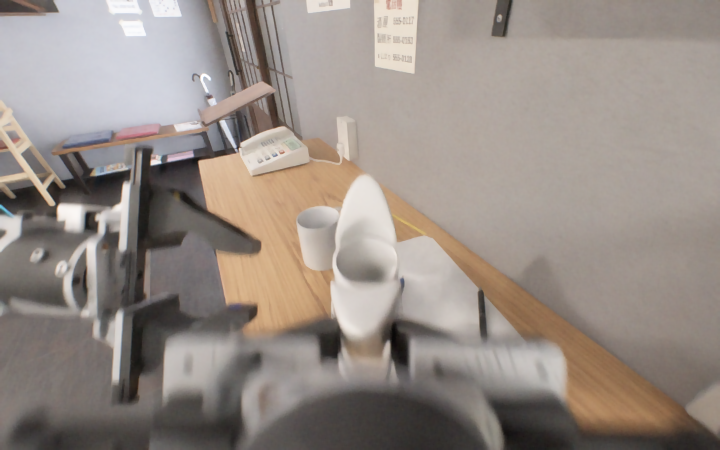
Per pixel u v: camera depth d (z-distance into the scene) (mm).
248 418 62
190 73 2862
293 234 636
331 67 882
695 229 284
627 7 278
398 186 751
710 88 249
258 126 2743
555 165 384
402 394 50
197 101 3001
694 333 310
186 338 85
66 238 182
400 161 707
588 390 355
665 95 274
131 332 176
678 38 256
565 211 391
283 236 631
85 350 1352
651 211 310
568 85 342
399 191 754
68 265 170
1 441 68
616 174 327
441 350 81
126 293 194
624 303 361
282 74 1644
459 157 531
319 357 83
